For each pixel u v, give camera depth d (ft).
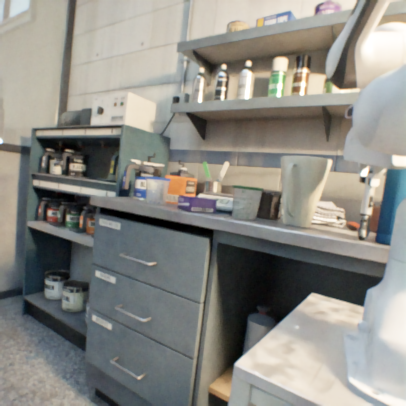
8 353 5.074
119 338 3.659
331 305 1.952
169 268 3.199
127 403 3.708
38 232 6.522
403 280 1.216
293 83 3.893
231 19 4.835
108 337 3.775
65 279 6.468
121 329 3.636
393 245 1.315
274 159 4.481
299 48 4.085
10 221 6.717
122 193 4.764
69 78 7.305
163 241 3.240
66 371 4.809
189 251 3.050
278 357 1.262
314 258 2.437
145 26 5.893
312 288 4.144
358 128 1.306
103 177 6.570
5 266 6.756
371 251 2.109
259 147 4.610
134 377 3.350
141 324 3.445
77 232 5.650
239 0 4.747
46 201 6.259
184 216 3.031
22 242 7.012
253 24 4.624
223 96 4.400
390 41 1.632
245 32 3.932
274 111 4.065
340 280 3.939
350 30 1.601
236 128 4.821
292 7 4.278
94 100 5.168
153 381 3.357
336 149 4.002
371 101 1.214
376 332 1.129
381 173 2.093
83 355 5.306
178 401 3.160
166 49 5.601
